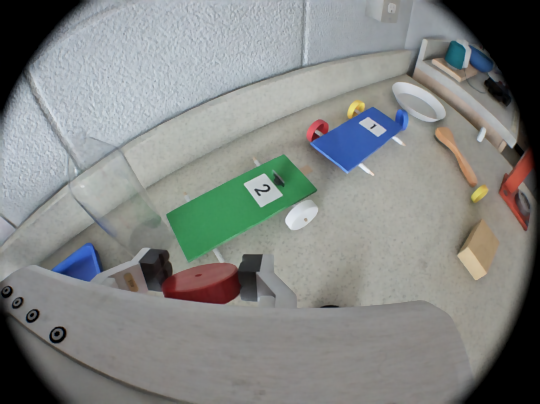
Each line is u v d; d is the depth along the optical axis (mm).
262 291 105
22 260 252
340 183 344
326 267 284
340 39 387
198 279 116
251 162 369
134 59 232
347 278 275
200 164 372
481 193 289
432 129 414
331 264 285
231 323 69
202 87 327
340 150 341
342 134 359
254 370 53
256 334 65
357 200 329
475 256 241
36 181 240
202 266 139
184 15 223
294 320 69
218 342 62
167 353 57
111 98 251
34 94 167
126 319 67
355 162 329
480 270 237
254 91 341
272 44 330
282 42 336
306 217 294
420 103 458
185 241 274
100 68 211
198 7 223
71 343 53
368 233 303
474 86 499
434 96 490
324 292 268
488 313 221
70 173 279
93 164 300
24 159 206
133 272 112
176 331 65
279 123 414
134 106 282
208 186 350
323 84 410
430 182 342
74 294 74
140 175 328
